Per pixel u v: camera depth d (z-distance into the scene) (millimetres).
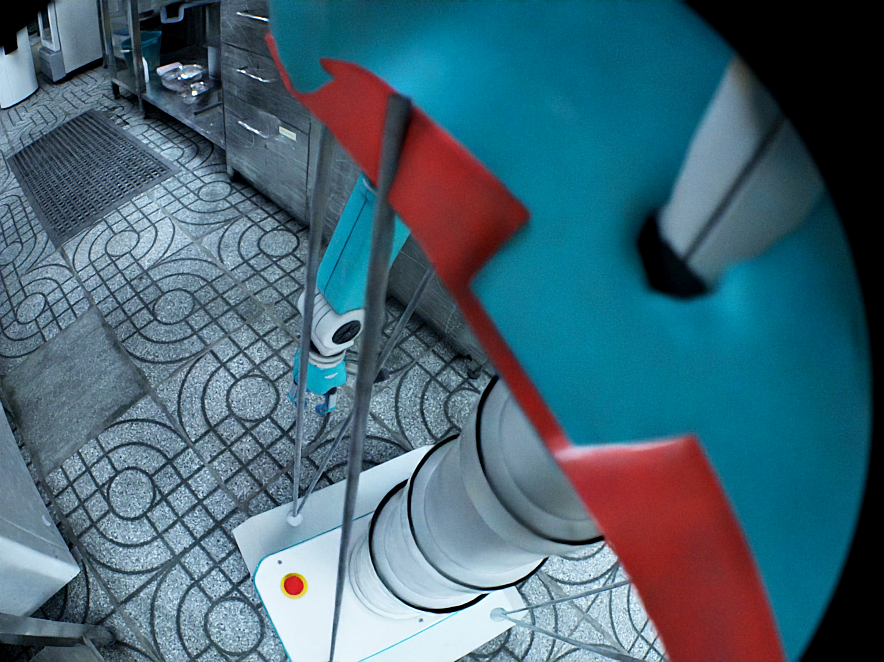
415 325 1328
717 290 64
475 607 850
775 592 53
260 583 729
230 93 1168
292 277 1360
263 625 901
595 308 82
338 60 124
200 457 1065
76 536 917
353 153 132
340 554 297
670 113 60
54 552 739
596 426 85
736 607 58
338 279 500
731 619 58
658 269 76
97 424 1062
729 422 63
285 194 1327
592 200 79
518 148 89
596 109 72
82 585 864
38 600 735
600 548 1070
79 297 1241
